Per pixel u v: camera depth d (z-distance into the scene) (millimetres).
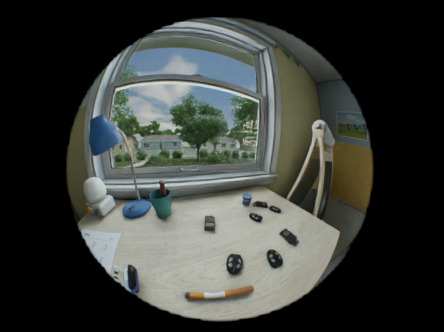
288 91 556
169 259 150
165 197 275
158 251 162
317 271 68
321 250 120
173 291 75
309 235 193
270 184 721
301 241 183
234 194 503
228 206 395
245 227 277
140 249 147
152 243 179
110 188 286
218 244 214
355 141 440
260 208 379
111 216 205
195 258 167
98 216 167
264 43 334
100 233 115
